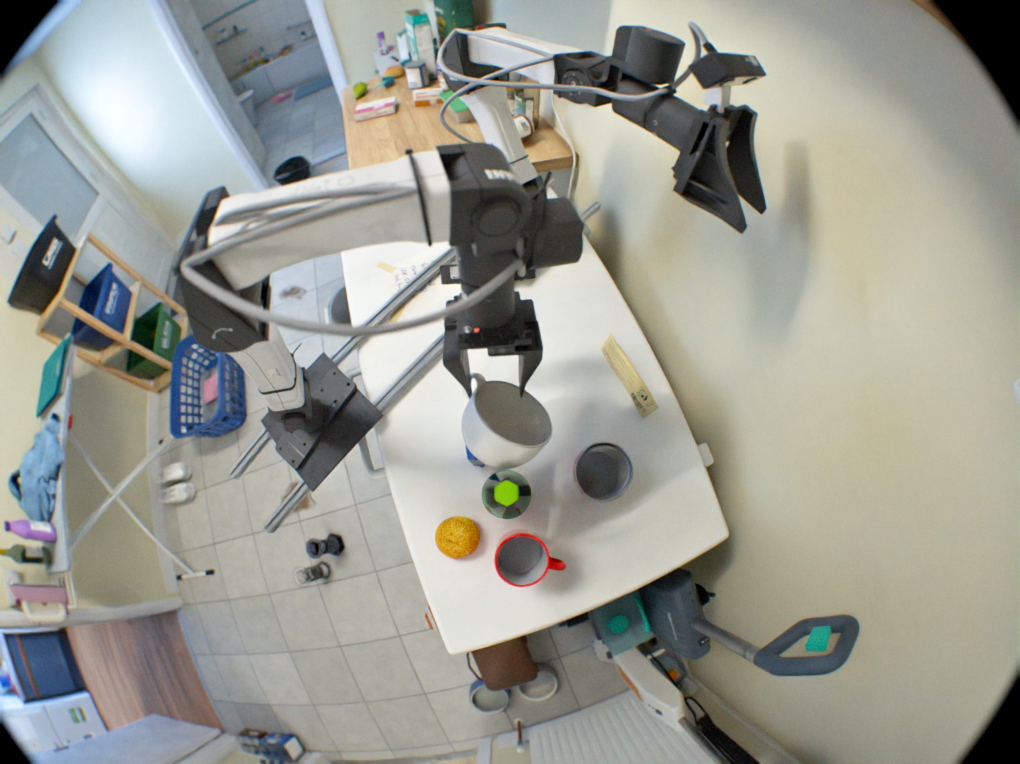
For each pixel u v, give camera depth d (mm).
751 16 166
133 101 774
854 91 124
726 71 151
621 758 637
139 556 1055
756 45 196
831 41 102
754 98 259
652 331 793
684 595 584
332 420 592
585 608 513
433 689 1135
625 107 279
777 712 462
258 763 799
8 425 415
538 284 700
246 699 1052
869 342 259
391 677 1151
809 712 346
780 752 374
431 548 551
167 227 1789
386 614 1244
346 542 1339
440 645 1203
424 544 553
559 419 614
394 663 1173
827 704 300
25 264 475
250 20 1842
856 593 299
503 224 242
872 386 268
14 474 382
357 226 219
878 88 93
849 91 130
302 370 476
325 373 624
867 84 103
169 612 1172
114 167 1052
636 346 653
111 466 1062
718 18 209
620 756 648
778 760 360
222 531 1340
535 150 768
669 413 611
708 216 468
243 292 240
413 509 572
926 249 140
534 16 550
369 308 695
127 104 757
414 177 201
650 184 571
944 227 105
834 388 335
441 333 671
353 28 1206
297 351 1621
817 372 361
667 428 603
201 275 175
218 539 1327
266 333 274
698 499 560
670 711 581
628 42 213
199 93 1071
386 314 672
